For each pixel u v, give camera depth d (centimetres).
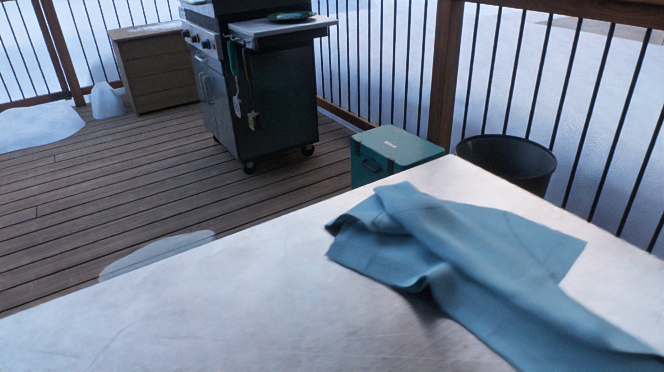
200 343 37.8
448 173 62.7
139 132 317.0
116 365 36.0
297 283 44.0
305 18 196.2
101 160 277.9
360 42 365.8
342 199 57.7
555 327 35.4
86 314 41.2
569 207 181.1
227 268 46.5
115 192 240.2
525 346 35.7
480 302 39.4
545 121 203.4
